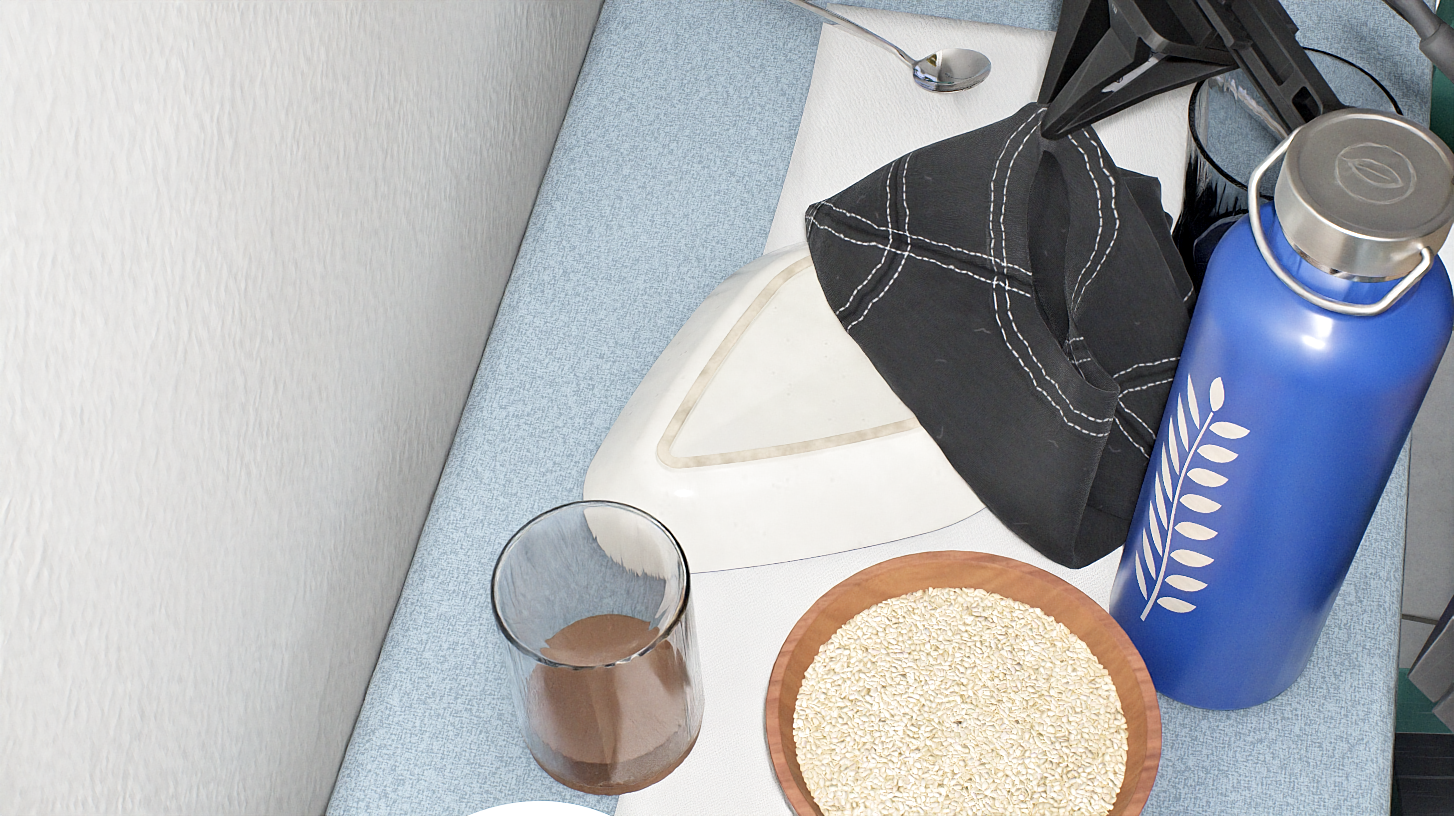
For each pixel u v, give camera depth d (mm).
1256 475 732
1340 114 682
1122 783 791
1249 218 716
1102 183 851
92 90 592
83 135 592
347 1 783
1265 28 764
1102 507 884
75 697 652
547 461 911
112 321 631
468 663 860
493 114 1007
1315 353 688
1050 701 808
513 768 835
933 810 784
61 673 639
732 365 902
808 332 911
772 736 790
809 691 812
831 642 822
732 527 874
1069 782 791
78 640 647
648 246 974
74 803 665
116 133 612
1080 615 822
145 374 662
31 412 590
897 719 803
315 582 864
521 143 1069
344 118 802
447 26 911
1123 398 893
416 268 927
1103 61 803
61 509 619
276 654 832
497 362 939
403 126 875
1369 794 831
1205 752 840
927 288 889
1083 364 867
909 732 800
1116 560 885
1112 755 797
